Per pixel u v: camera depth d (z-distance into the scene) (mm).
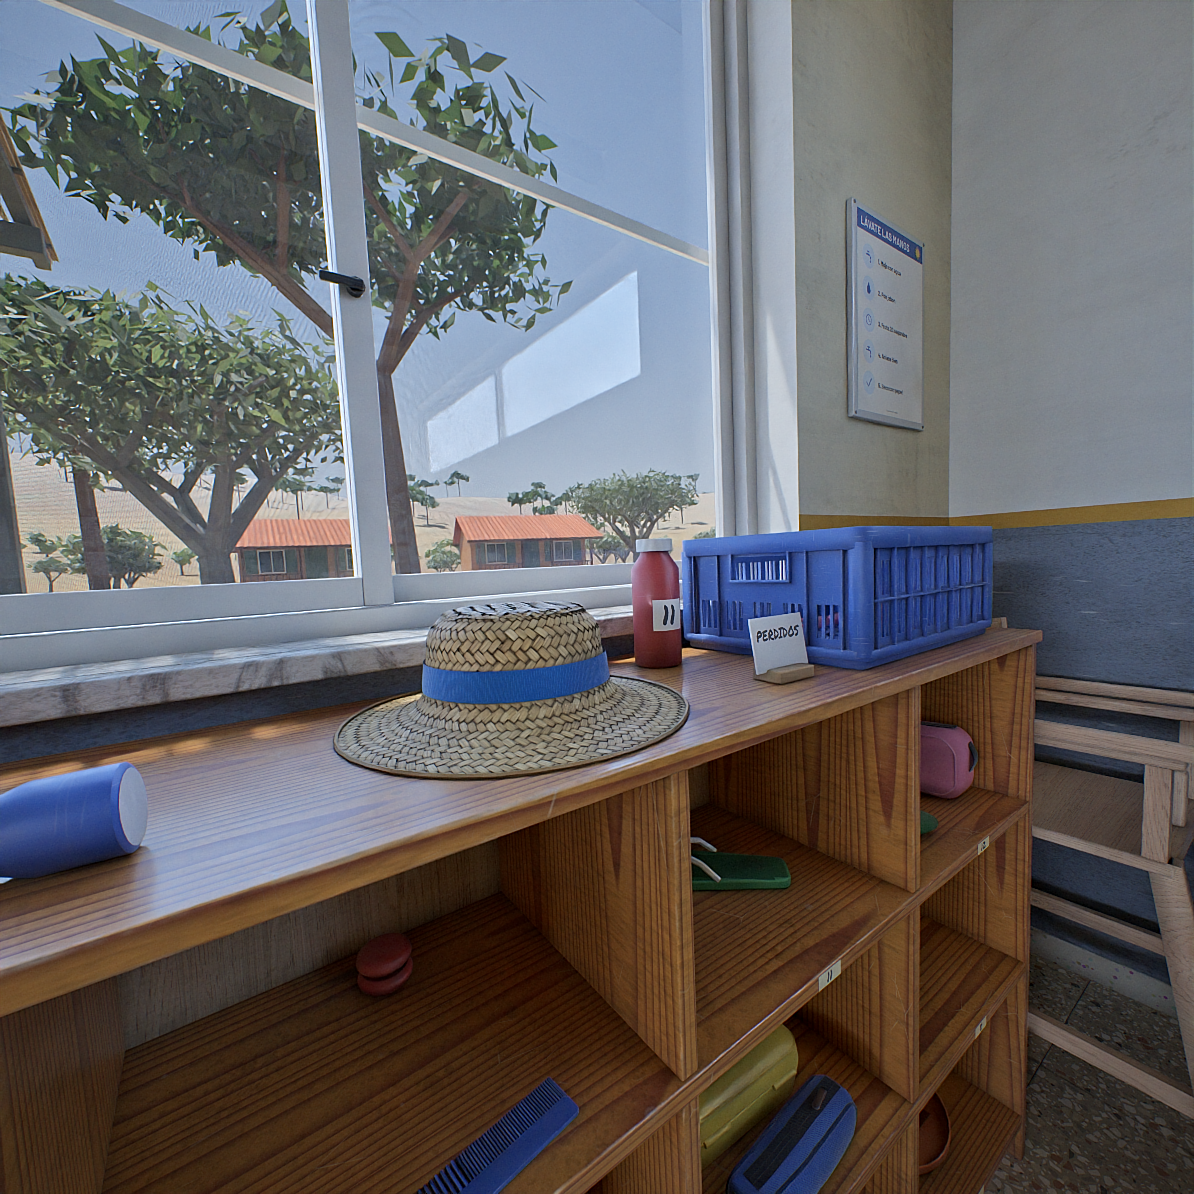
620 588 978
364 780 378
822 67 1097
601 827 510
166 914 237
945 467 1493
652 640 710
